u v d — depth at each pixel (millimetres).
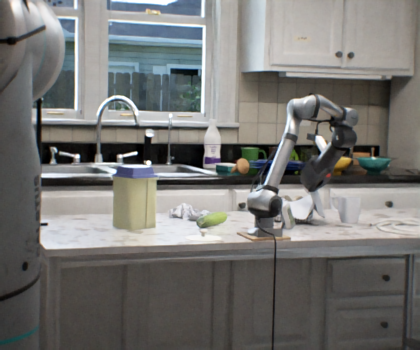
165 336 3469
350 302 3737
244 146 4161
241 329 3577
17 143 676
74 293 3329
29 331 708
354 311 3755
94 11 3934
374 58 4012
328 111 2900
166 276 3447
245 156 3927
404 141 4201
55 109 3925
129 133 3981
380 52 4024
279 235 2719
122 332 3416
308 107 2792
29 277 703
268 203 2692
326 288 3705
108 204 3341
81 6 3956
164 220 3097
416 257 3838
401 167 4228
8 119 667
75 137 3900
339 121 2929
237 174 3563
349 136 2946
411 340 3646
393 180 3737
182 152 4059
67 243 2550
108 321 3387
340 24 3938
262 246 2674
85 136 3915
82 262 2500
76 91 3955
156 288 3438
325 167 3017
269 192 2728
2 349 683
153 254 2568
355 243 2783
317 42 3909
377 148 4406
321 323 3722
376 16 3996
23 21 665
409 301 3670
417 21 4096
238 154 4155
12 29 638
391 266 3789
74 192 3300
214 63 4135
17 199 683
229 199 3528
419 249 2886
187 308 3489
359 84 4358
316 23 3899
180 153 4056
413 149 4126
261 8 3874
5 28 635
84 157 3906
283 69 3886
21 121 677
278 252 2714
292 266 3630
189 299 3489
